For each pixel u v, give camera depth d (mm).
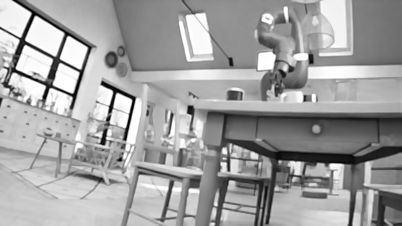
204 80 5977
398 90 5110
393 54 4045
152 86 8012
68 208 1522
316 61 4825
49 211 1338
